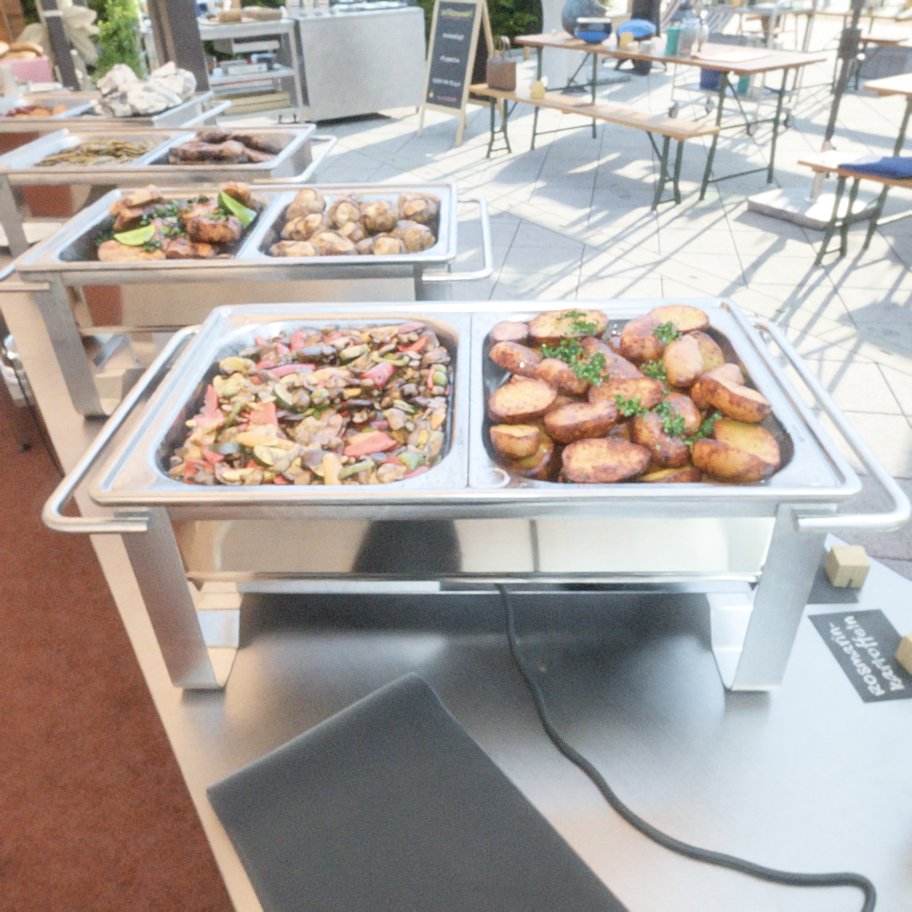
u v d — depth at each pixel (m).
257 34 6.403
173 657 0.663
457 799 0.601
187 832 1.514
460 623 0.762
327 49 6.741
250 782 0.602
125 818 1.542
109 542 0.880
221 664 0.724
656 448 0.613
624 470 0.582
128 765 1.641
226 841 0.584
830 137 4.410
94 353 1.287
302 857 0.565
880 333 3.269
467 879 0.550
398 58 7.113
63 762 1.651
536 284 3.823
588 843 0.575
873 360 3.074
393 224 1.094
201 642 0.652
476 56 6.289
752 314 3.461
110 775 1.623
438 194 1.204
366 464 0.602
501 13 10.818
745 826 0.583
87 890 1.427
